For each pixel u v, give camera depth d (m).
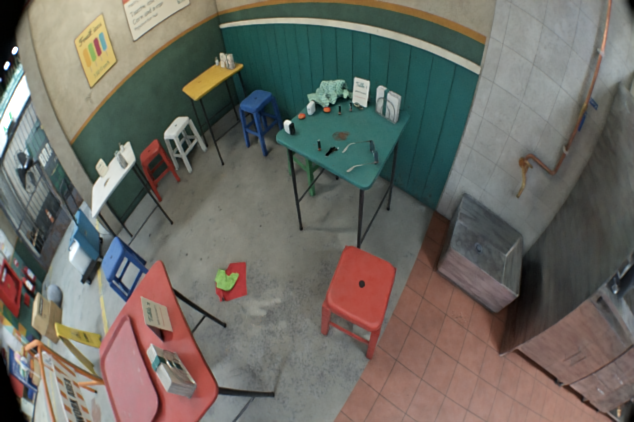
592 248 0.398
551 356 0.658
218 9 1.946
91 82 0.989
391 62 1.225
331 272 1.468
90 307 1.257
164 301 0.650
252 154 2.210
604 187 0.344
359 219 1.099
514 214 1.114
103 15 0.801
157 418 0.415
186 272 1.516
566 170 0.669
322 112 1.192
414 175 1.623
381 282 0.938
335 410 1.010
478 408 0.862
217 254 1.595
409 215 1.662
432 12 0.871
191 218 1.815
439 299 1.287
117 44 1.113
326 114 1.178
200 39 1.982
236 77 2.559
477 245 1.388
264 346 1.224
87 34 0.717
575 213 0.601
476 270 1.083
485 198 1.253
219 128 2.601
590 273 0.379
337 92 1.263
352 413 0.993
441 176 1.442
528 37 0.553
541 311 0.720
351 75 1.492
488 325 1.125
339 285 0.948
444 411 0.913
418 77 1.161
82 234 1.234
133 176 1.859
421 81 1.162
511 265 1.150
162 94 1.863
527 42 0.571
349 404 1.023
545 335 0.663
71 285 1.366
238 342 1.236
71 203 2.015
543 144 0.750
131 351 0.523
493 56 0.764
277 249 1.590
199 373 0.524
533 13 0.461
